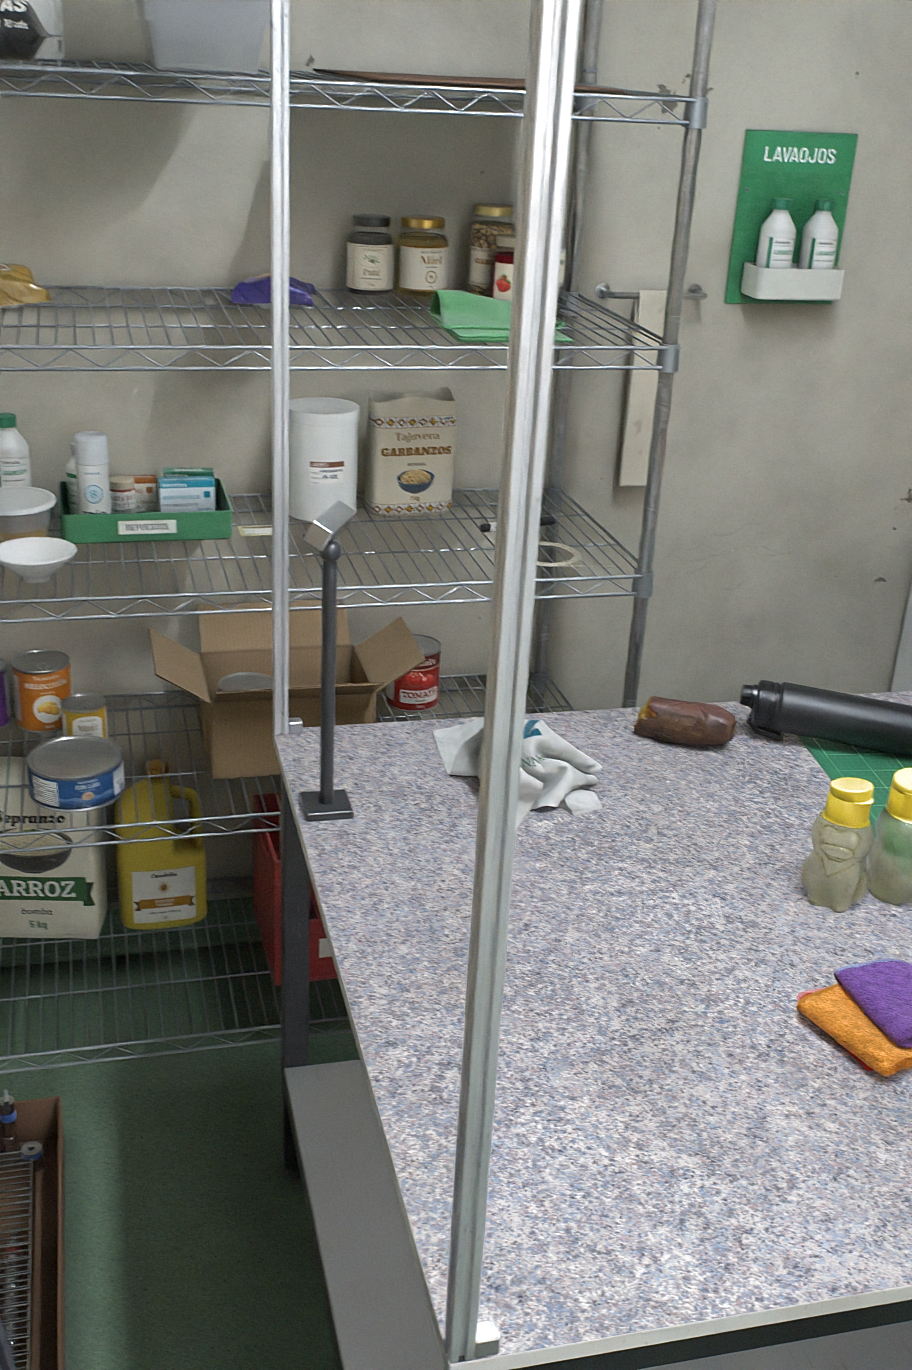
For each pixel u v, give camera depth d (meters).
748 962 1.569
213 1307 2.088
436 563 2.694
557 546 2.350
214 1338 2.038
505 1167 1.263
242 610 2.105
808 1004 1.467
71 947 2.613
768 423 2.745
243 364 2.448
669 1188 1.250
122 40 2.196
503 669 0.834
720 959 1.572
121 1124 2.425
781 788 1.948
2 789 2.504
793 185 2.554
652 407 2.607
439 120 2.361
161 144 2.271
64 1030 2.642
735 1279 1.161
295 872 2.085
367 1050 1.400
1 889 2.578
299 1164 2.092
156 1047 2.612
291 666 2.522
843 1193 1.256
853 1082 1.393
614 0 2.351
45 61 2.181
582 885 1.696
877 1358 1.786
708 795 1.919
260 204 2.346
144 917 2.656
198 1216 2.246
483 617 2.766
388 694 2.639
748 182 2.531
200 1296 2.105
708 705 2.039
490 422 2.603
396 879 1.687
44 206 2.266
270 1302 2.101
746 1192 1.251
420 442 2.409
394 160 2.370
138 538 2.258
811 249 2.550
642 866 1.743
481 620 2.768
